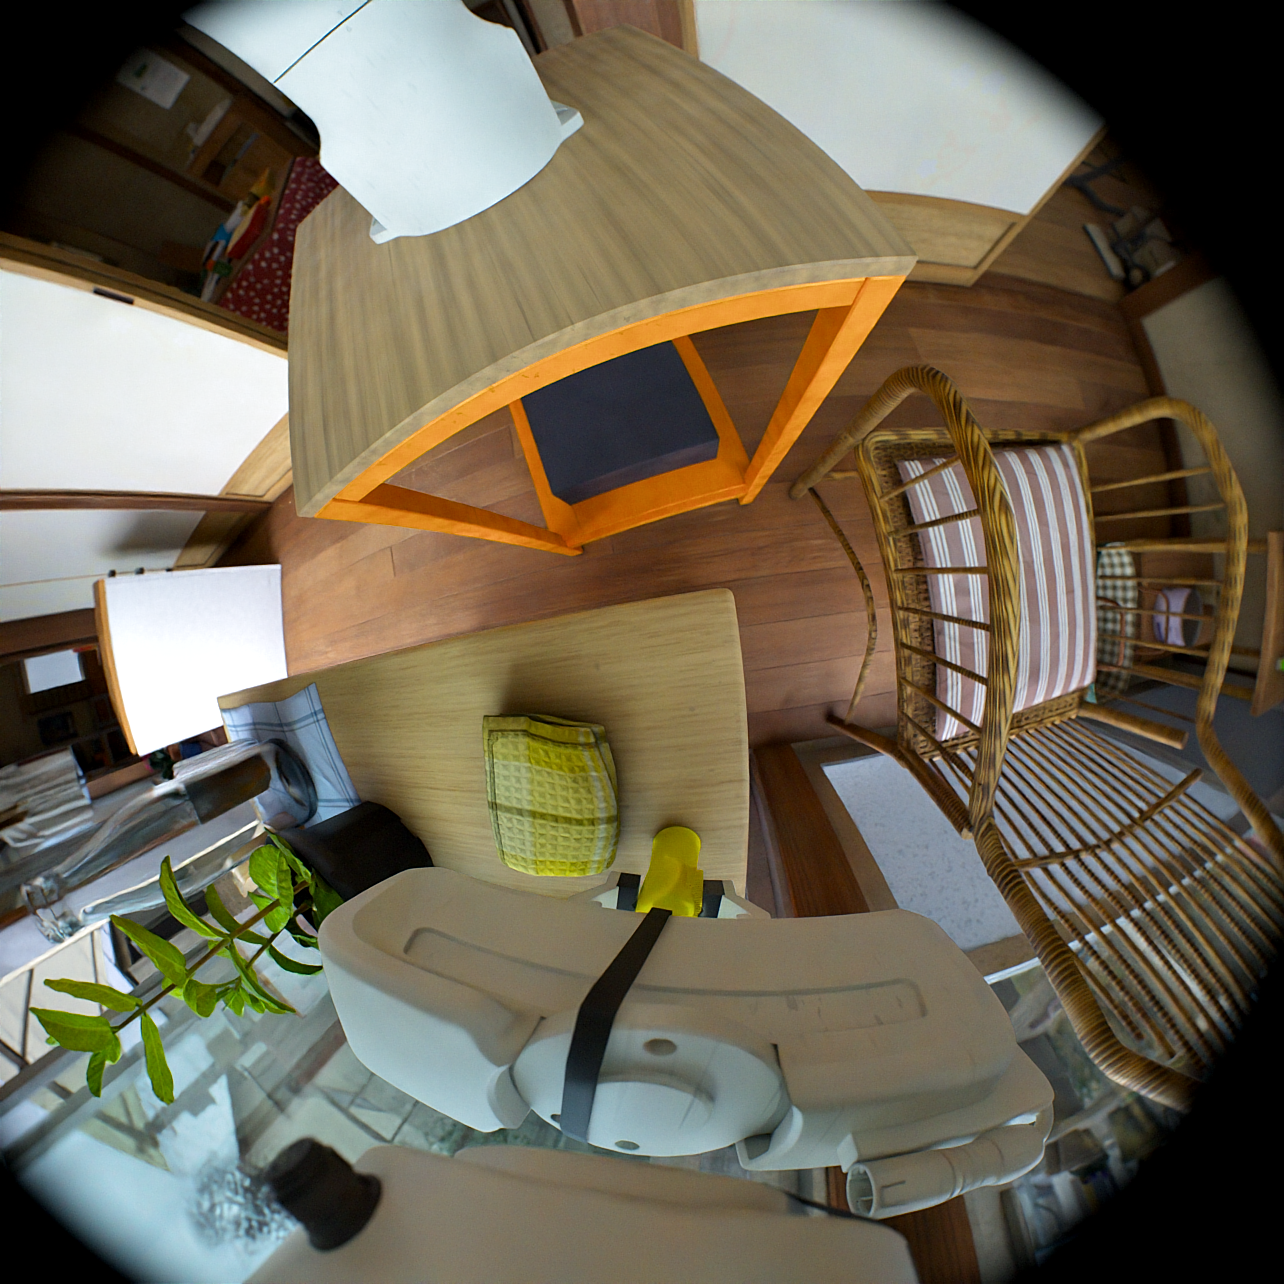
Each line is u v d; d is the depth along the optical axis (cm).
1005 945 15.4
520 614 93.5
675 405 49.9
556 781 15.8
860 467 34.9
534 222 11.5
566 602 89.2
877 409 25.2
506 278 13.0
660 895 12.4
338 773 24.6
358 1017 5.3
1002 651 16.3
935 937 5.8
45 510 34.2
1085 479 18.0
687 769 16.1
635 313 12.6
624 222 10.4
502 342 14.1
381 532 102.4
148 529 82.2
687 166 8.0
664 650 15.3
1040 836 17.9
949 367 42.7
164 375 34.1
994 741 17.9
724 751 15.4
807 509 67.2
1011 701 16.4
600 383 52.4
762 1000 5.9
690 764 16.0
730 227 9.0
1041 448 20.0
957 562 29.4
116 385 26.6
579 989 7.0
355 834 19.4
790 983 6.1
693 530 76.6
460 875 12.3
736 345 61.6
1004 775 27.6
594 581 86.0
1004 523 13.6
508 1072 5.1
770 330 57.6
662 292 11.3
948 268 28.6
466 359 14.9
